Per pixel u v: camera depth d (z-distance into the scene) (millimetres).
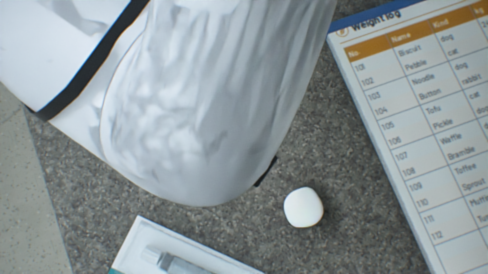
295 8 270
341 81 618
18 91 314
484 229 570
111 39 290
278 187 592
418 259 574
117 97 287
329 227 582
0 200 1532
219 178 294
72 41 294
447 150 589
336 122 608
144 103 278
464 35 619
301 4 272
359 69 610
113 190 591
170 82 269
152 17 267
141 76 276
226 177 296
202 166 287
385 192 590
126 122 286
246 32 261
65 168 597
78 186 592
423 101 601
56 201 590
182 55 263
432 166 585
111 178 594
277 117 297
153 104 275
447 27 621
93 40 292
